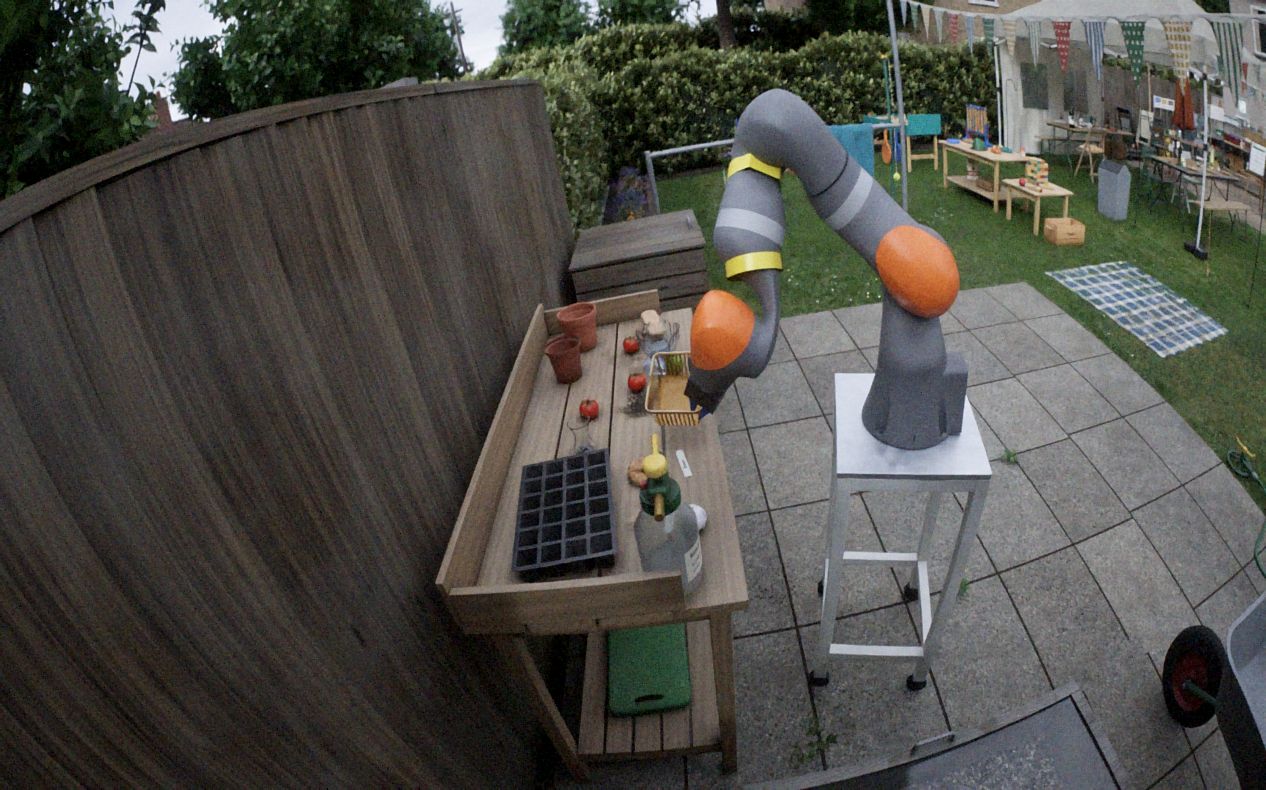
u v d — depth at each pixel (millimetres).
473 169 1735
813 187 932
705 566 991
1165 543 1289
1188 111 4460
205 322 573
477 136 1798
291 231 768
